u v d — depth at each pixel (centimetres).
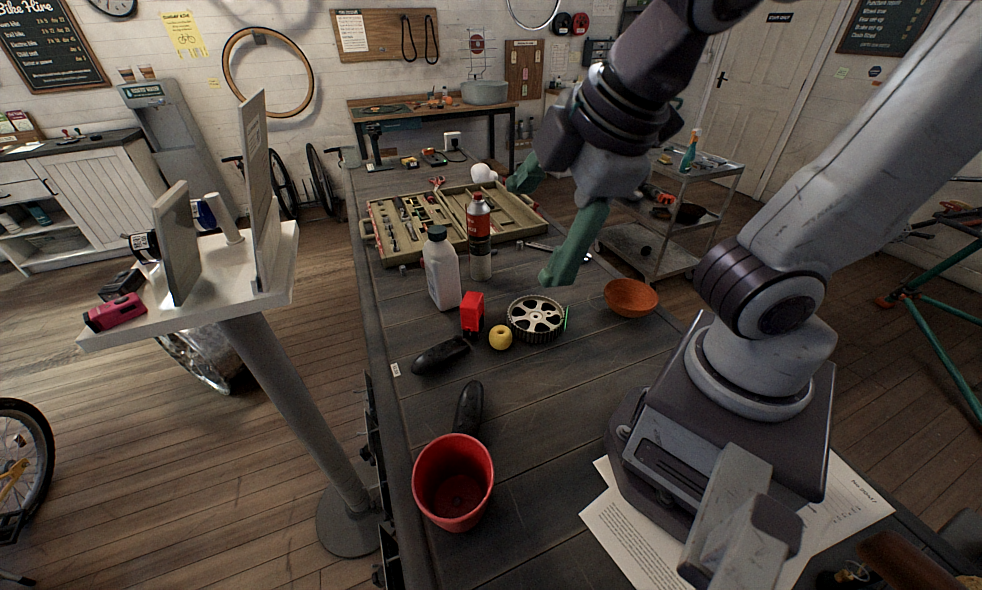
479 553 43.3
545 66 359.9
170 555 112.2
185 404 160.4
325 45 280.3
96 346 45.7
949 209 157.6
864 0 235.1
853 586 38.4
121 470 135.0
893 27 225.7
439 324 77.7
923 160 21.4
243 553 113.1
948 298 215.5
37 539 114.4
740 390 34.3
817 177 24.5
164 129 259.8
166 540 115.7
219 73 263.8
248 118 43.0
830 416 34.6
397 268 96.1
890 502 46.6
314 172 276.9
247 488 130.1
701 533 26.7
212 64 259.1
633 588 40.2
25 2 202.5
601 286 88.2
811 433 33.0
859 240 24.8
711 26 17.0
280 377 74.2
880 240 24.9
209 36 249.5
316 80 291.5
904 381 164.8
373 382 65.5
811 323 30.0
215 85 266.7
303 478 133.3
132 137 241.7
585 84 21.8
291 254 62.0
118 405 159.8
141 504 124.8
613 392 62.6
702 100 368.0
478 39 302.3
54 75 226.4
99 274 252.2
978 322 183.0
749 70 319.6
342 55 287.2
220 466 136.9
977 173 208.8
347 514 121.1
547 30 340.1
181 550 113.4
